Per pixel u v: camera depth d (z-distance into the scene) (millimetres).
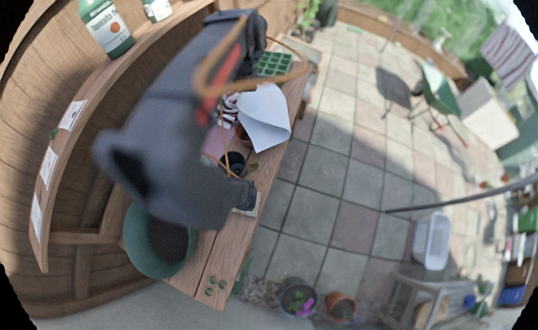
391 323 743
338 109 1730
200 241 468
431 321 448
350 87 1869
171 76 102
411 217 1305
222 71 132
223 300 401
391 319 781
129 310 426
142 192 125
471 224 1203
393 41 2491
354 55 2161
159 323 469
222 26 142
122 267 545
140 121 83
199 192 93
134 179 114
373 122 1686
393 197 1383
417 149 1580
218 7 536
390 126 1677
